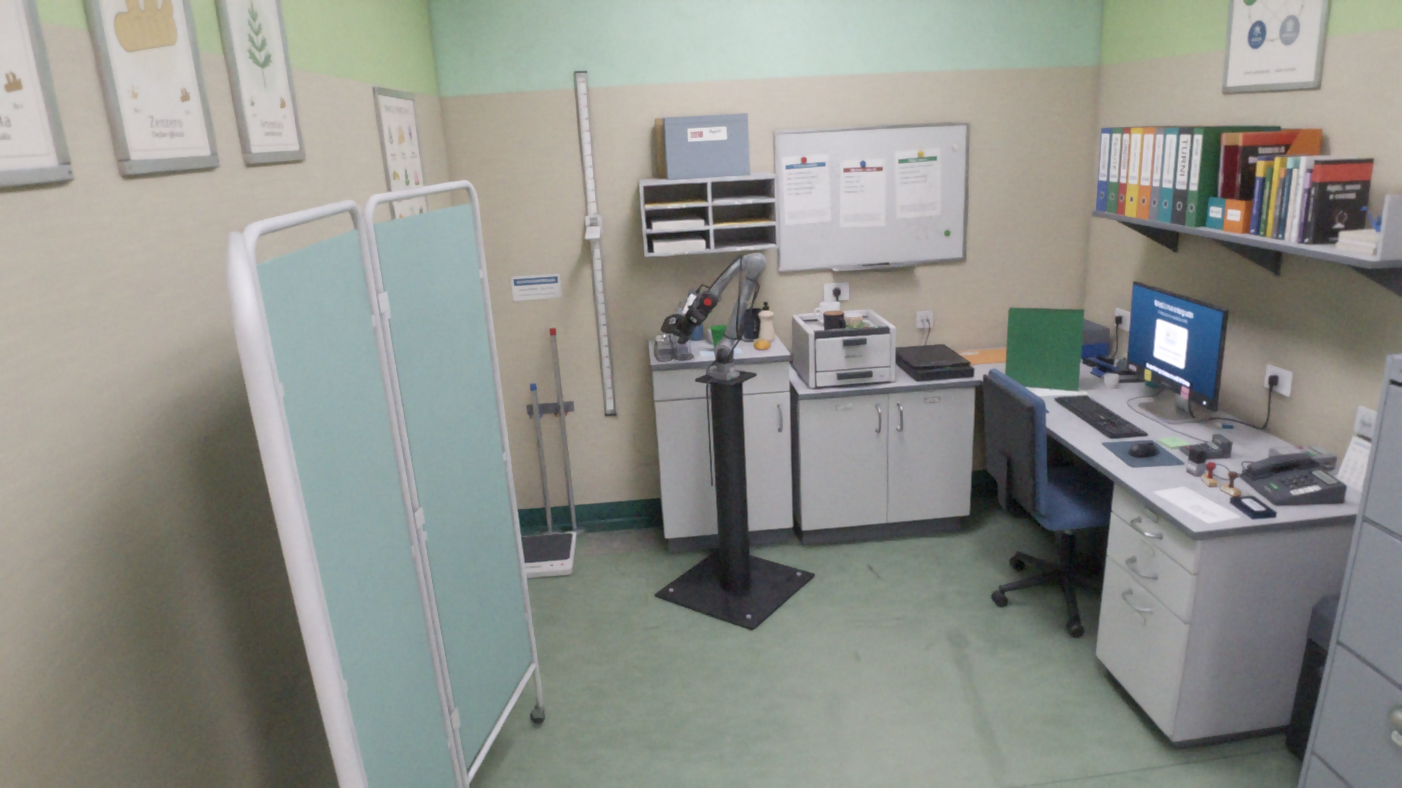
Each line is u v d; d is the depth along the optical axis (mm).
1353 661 1778
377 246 1778
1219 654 2329
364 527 1594
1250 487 2423
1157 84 3319
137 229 1287
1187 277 3242
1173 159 2810
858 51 3626
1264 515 2229
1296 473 2388
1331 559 2272
